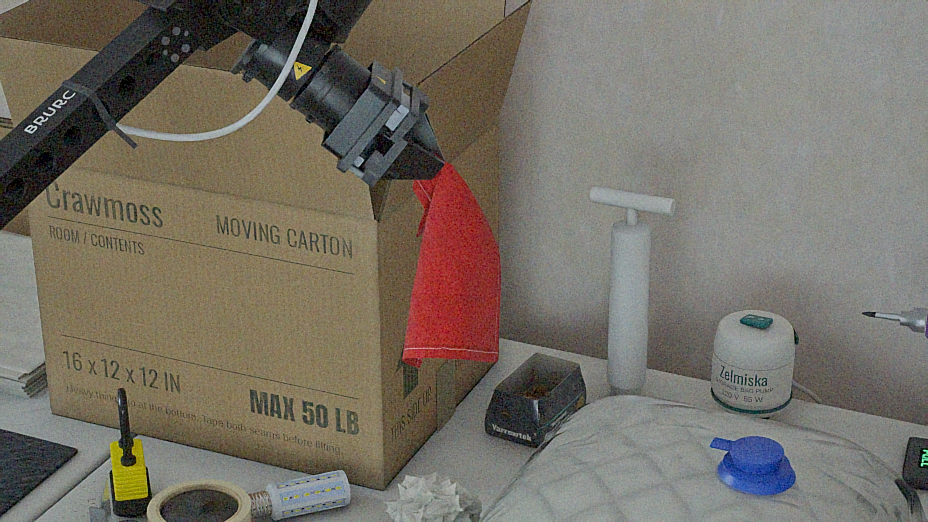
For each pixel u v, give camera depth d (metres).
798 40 2.060
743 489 1.683
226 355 1.955
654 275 2.251
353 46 2.113
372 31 2.099
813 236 2.145
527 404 2.010
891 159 2.069
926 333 1.902
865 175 2.089
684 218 2.204
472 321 1.500
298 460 1.973
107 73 1.320
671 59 2.132
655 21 2.121
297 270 1.876
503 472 1.978
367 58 2.109
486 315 1.521
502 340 2.243
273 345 1.925
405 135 1.454
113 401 2.045
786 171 2.127
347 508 1.918
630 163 2.205
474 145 2.011
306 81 1.477
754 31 2.077
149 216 1.924
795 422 2.068
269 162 1.822
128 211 1.932
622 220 2.039
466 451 2.016
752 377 1.986
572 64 2.186
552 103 2.217
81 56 1.835
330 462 1.956
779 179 2.134
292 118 1.774
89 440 2.041
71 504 1.927
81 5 2.052
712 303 2.233
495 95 2.005
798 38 2.059
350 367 1.897
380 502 1.928
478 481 1.963
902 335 2.147
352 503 1.926
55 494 1.947
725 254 2.200
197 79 1.792
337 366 1.903
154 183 1.904
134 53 1.327
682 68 2.130
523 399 2.012
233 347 1.948
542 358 2.103
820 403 2.116
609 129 2.199
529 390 2.109
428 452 2.015
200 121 1.825
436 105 1.825
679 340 2.272
